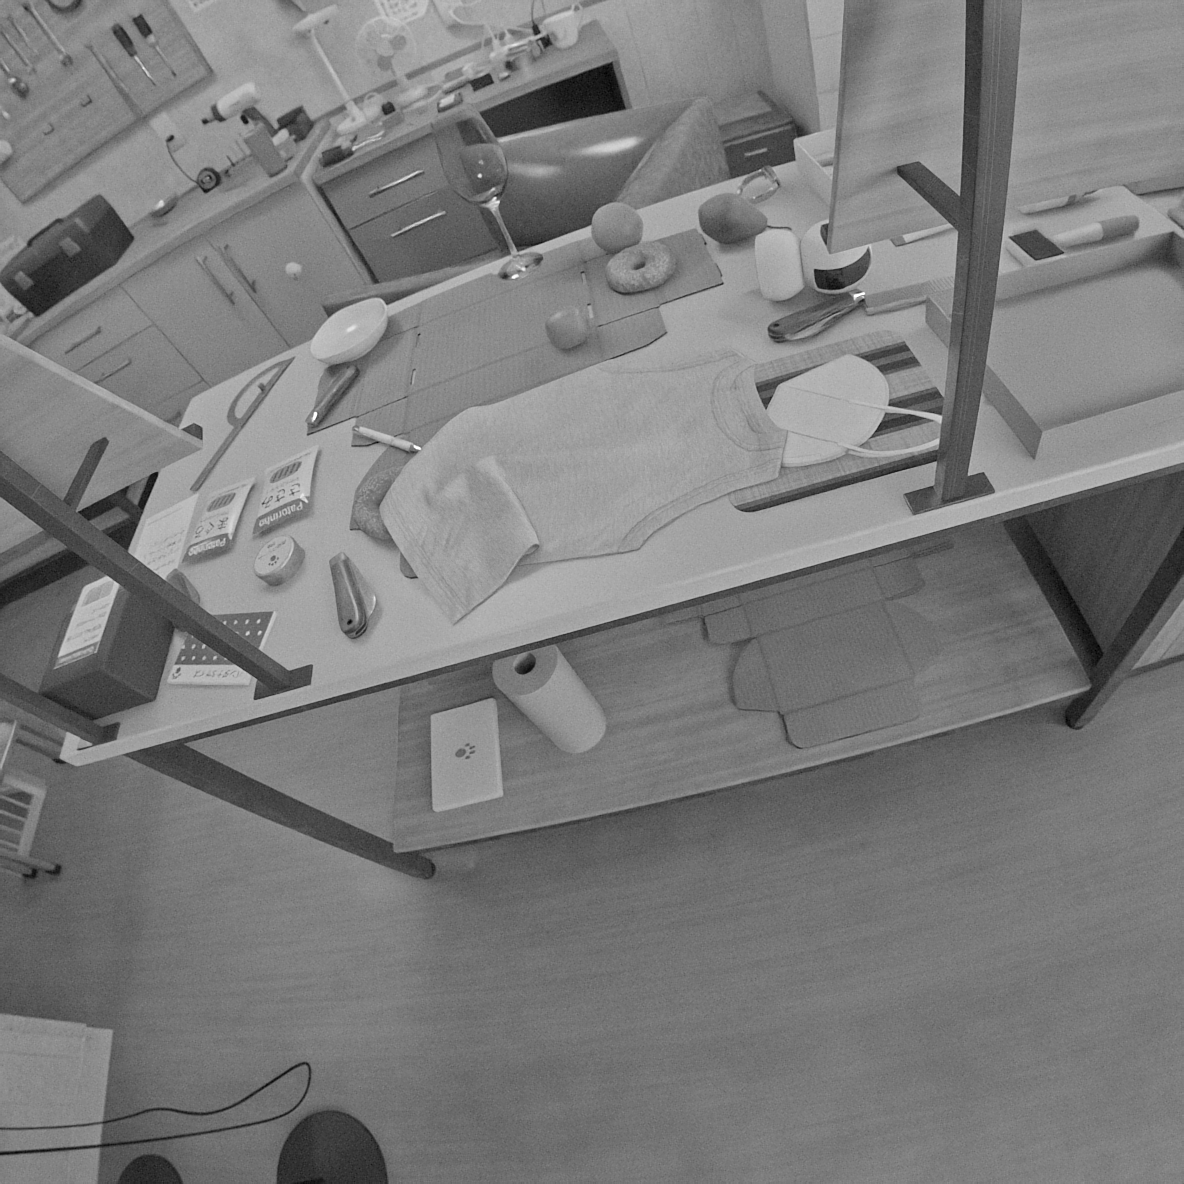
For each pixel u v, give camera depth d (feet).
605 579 1.848
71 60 4.904
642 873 3.954
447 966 3.984
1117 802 3.289
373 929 4.258
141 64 5.114
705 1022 3.401
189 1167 3.656
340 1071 3.789
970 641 3.538
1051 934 3.079
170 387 6.642
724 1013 3.398
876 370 1.924
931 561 3.869
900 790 3.739
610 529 1.925
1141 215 1.997
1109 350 1.720
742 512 1.826
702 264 2.528
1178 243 1.767
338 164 5.232
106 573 1.476
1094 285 1.871
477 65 5.828
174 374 6.523
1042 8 0.890
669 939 3.700
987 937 3.182
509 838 4.332
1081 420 1.518
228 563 2.465
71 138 5.531
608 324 2.485
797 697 3.666
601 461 2.031
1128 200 2.059
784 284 2.135
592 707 3.764
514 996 3.771
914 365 1.916
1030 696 3.275
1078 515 3.411
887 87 1.043
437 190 5.616
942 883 3.401
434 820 3.976
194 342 6.269
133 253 5.662
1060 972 2.970
